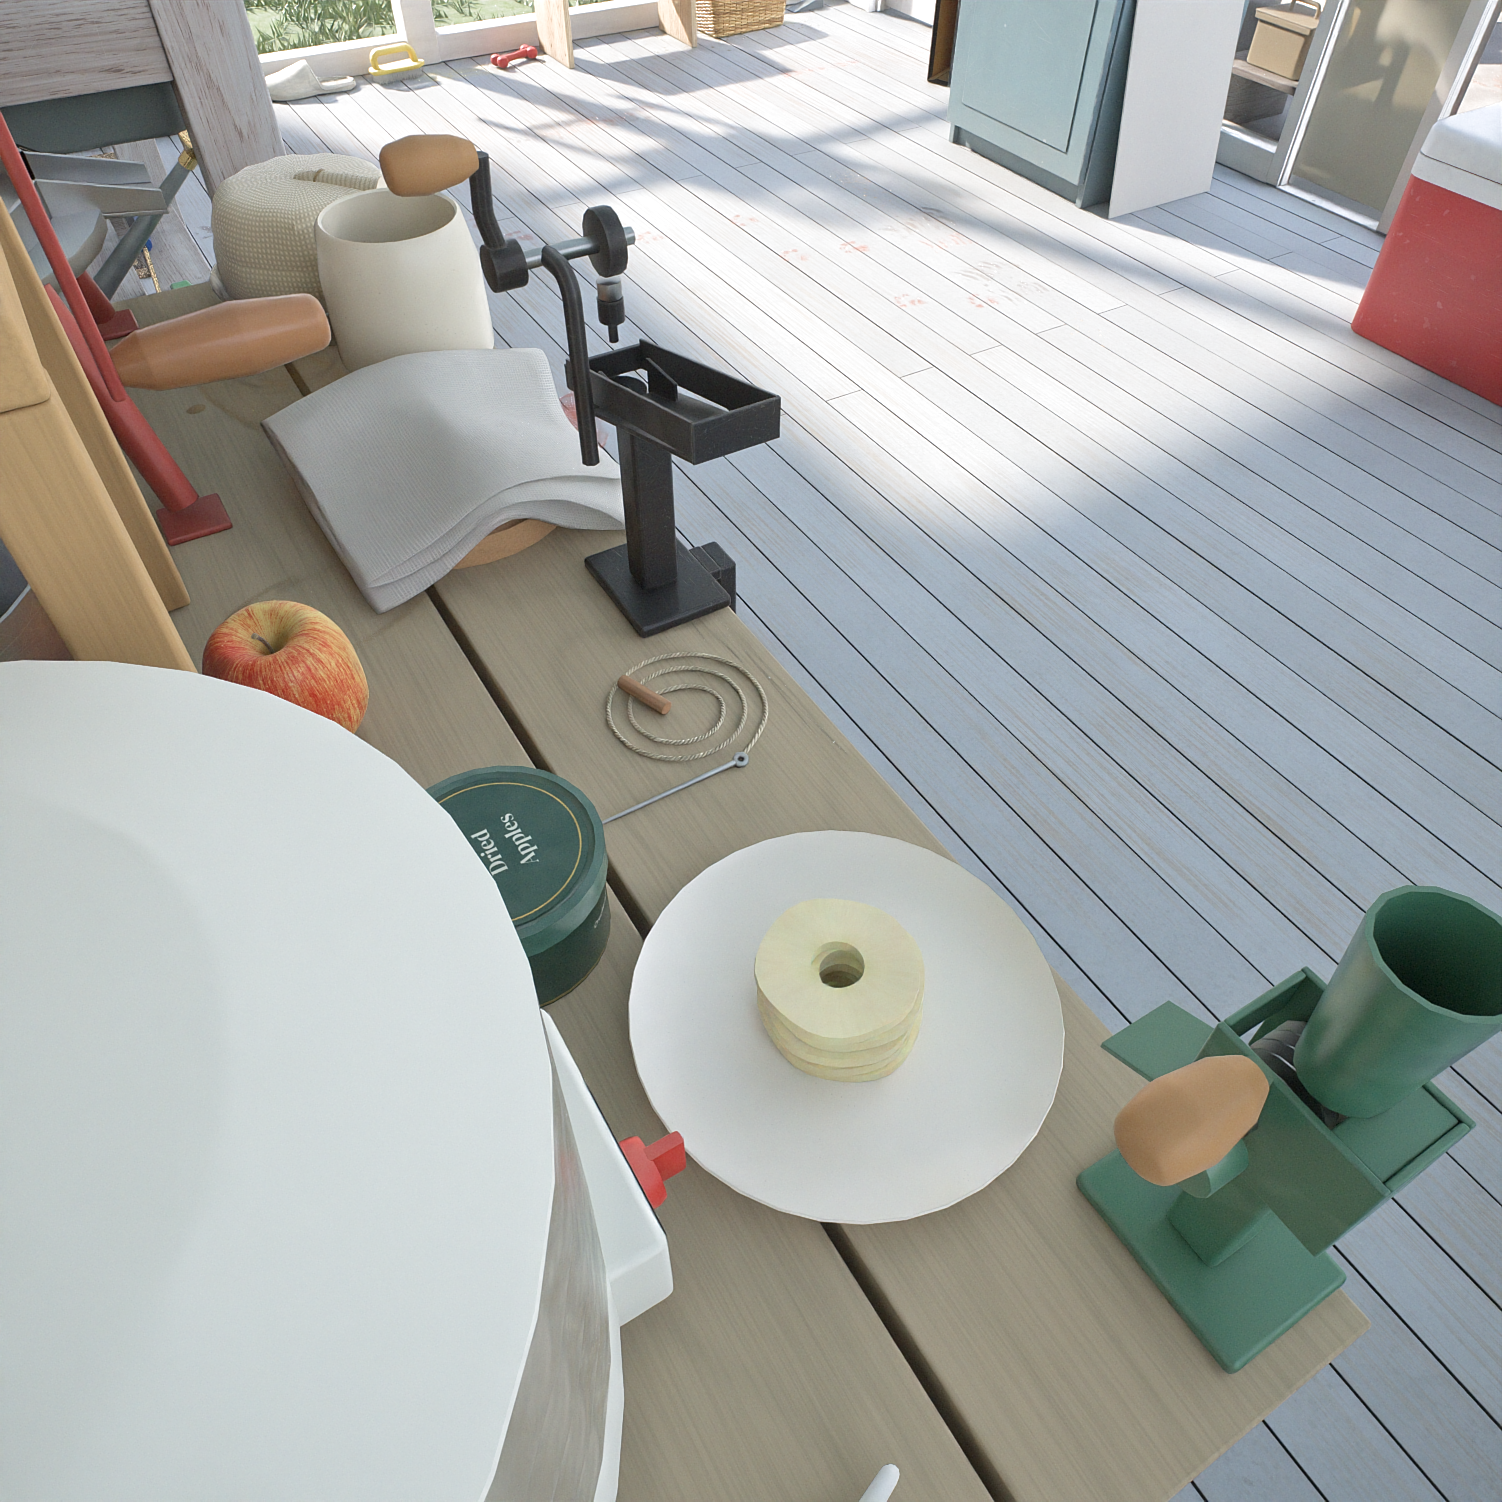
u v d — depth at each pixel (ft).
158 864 0.822
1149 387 6.707
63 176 2.314
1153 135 8.164
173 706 0.986
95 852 0.827
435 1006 0.782
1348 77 8.111
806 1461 1.208
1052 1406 1.246
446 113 9.799
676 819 1.813
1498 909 4.154
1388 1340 3.151
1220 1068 0.904
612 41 11.245
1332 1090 1.003
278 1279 0.640
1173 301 7.477
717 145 9.334
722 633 2.122
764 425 1.647
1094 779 4.575
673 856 1.762
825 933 1.509
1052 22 7.969
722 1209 1.390
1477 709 4.866
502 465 2.194
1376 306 6.988
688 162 9.074
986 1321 1.305
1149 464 6.146
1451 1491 2.908
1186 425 6.420
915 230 8.213
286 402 2.675
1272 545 5.656
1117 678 4.983
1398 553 5.618
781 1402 1.246
